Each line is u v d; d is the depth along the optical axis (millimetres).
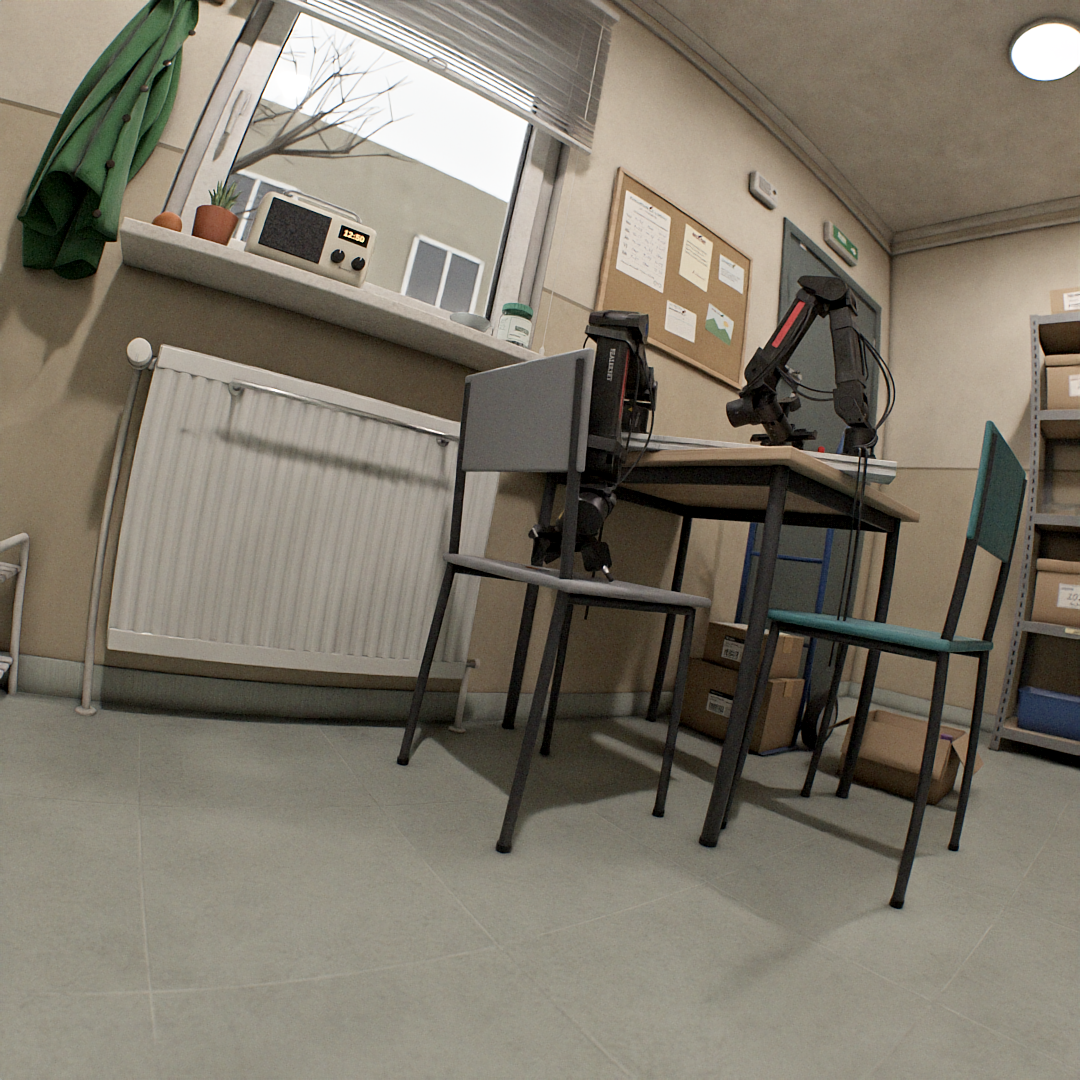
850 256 2604
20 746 768
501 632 1633
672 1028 506
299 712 1320
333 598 1243
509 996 538
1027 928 668
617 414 981
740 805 1217
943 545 2563
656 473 1296
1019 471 985
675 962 632
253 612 1147
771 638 1094
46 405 991
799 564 2459
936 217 2646
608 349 978
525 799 1115
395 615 1324
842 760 1496
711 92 2052
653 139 1874
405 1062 416
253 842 743
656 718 1894
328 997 481
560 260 1678
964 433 2544
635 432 1276
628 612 1894
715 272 2049
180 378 1041
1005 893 790
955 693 2374
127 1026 359
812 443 2476
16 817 589
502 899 741
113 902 515
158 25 900
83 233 919
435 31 1331
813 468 1023
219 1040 382
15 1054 281
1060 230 2157
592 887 808
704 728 1801
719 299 2065
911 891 824
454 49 1370
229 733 1115
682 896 804
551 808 1090
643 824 1068
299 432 1188
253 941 535
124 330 1069
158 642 1038
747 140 2183
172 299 1120
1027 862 908
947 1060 422
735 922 735
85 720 955
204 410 1076
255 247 1049
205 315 1164
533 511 1671
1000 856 947
